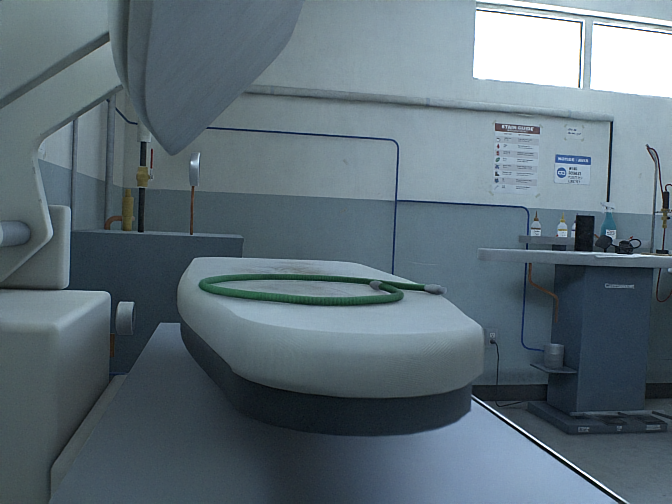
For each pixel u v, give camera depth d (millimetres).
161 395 997
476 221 3980
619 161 4126
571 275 3625
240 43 1048
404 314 641
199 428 847
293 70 3751
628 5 4089
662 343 4240
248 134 3725
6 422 786
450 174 3938
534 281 4063
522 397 4082
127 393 999
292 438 824
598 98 4081
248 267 1223
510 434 875
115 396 979
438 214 3937
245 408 560
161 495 632
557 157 4049
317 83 3778
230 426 861
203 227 3706
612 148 4113
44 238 1079
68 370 855
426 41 3876
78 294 1104
